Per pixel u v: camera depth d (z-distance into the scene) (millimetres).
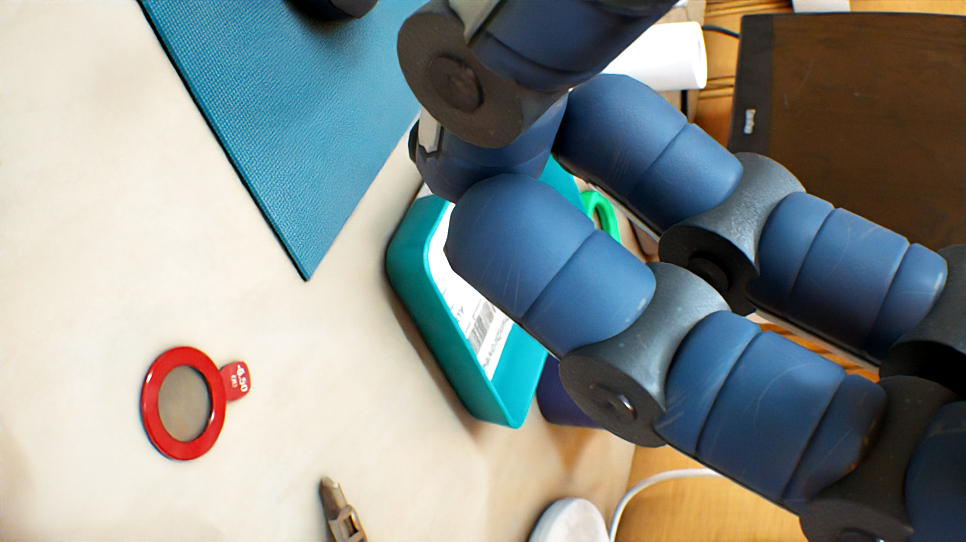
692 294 94
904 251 93
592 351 92
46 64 214
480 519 438
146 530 240
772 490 84
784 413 82
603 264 94
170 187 262
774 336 90
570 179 512
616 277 93
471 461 433
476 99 89
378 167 368
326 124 335
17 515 195
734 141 680
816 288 95
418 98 97
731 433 85
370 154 363
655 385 89
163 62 259
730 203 102
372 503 352
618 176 105
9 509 193
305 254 320
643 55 511
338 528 315
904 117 639
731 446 85
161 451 249
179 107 266
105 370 233
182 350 259
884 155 611
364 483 348
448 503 409
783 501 85
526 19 75
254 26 297
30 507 200
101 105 235
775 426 82
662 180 103
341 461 335
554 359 503
